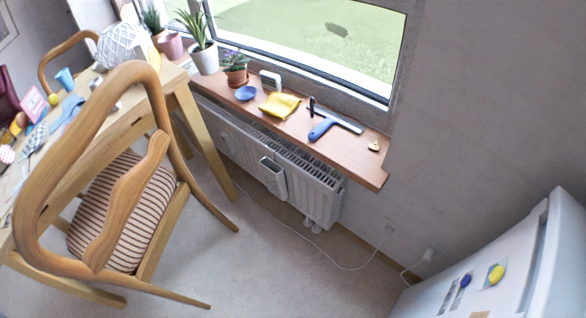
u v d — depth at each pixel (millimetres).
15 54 1108
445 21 280
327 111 755
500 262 301
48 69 1544
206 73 952
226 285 967
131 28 628
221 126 971
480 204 445
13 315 677
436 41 314
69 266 316
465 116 360
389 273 946
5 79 808
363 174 615
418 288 694
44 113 671
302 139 700
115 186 451
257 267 1012
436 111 401
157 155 578
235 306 909
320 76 754
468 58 292
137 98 587
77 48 1726
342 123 711
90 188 727
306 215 960
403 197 634
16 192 416
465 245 558
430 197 556
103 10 1224
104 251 422
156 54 660
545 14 152
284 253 1045
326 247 1047
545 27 163
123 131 612
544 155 268
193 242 1095
